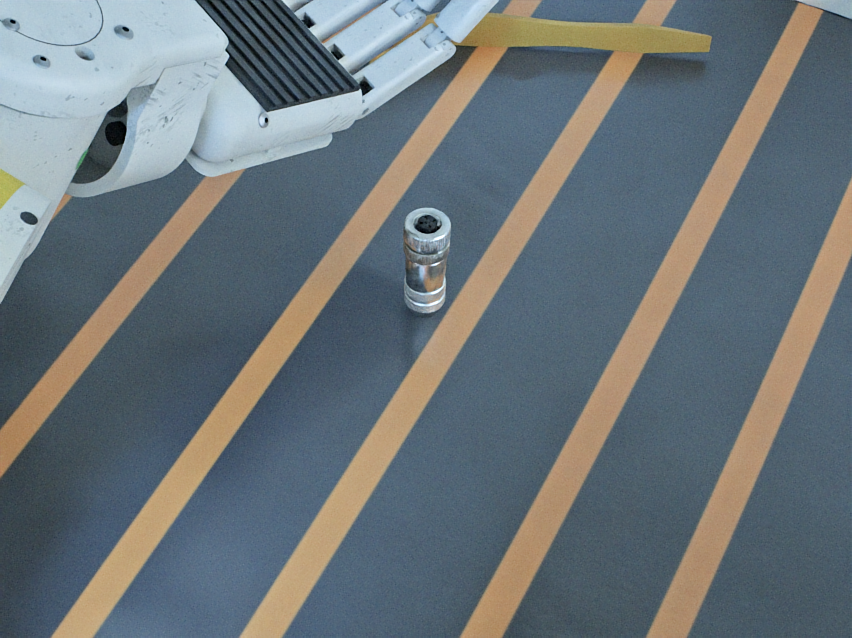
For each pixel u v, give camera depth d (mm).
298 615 654
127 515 682
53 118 552
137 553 671
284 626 651
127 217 794
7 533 674
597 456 710
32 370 731
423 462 705
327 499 691
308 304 761
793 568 675
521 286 773
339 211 801
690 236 798
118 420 714
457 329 754
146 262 775
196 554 671
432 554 675
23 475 694
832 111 861
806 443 718
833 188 823
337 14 733
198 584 662
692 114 855
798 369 745
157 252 780
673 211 808
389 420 719
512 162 827
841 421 726
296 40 703
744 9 915
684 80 873
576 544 681
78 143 574
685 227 801
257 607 656
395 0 737
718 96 865
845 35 904
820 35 902
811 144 844
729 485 702
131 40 571
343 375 735
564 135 841
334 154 827
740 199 815
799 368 746
